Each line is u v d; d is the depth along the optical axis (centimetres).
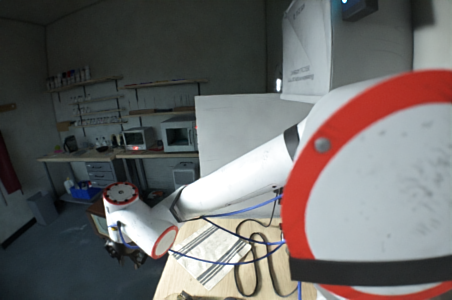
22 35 151.4
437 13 17.3
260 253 67.7
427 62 23.6
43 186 212.8
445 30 17.0
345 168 5.7
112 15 185.7
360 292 6.7
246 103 71.9
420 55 25.0
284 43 57.5
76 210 230.0
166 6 182.0
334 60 29.5
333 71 30.2
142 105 225.9
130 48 200.9
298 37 44.0
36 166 202.2
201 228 83.1
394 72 28.7
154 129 236.4
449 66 18.6
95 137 245.9
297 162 6.6
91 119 229.4
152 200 232.7
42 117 211.9
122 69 210.5
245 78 207.9
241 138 77.1
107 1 178.5
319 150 6.0
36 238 163.5
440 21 17.4
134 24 190.2
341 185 6.0
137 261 46.8
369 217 5.7
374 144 5.0
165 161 251.8
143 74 212.0
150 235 30.7
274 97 70.4
